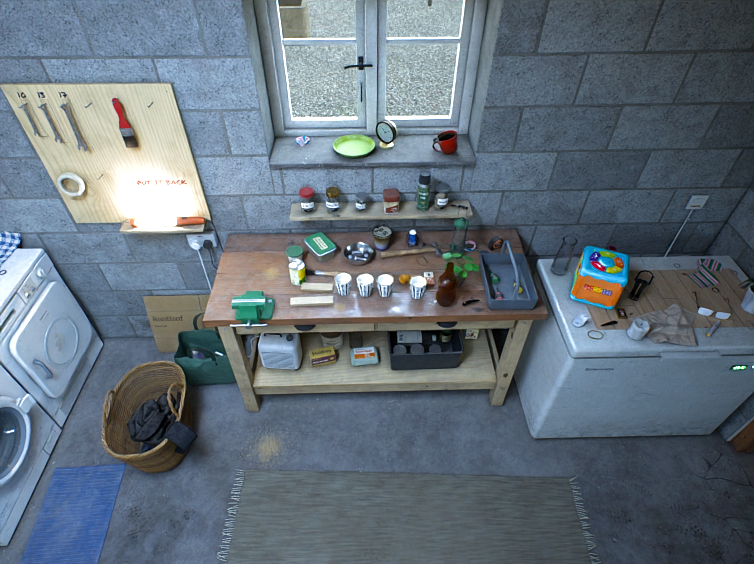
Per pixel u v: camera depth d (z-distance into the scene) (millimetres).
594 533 2360
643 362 2175
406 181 2409
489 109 2155
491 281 2343
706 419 2565
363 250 2494
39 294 2547
